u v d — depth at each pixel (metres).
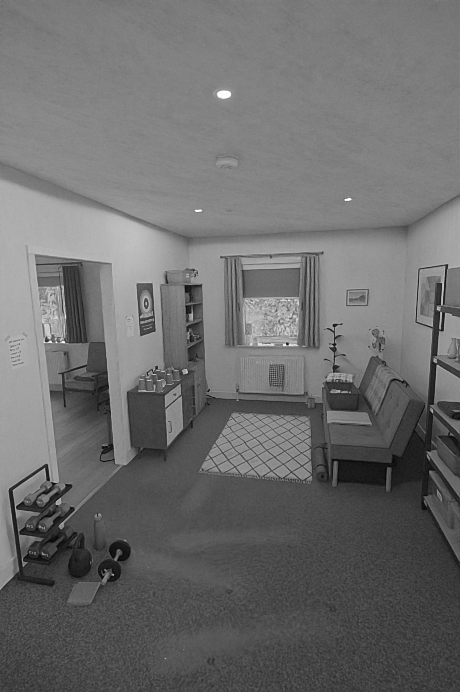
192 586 2.111
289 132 1.780
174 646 1.759
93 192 2.780
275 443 4.000
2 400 2.140
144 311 3.993
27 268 2.320
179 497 3.015
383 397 3.451
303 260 4.943
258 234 5.178
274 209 3.544
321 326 5.192
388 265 4.867
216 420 4.752
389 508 2.802
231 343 5.353
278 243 5.137
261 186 2.723
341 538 2.483
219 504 2.905
